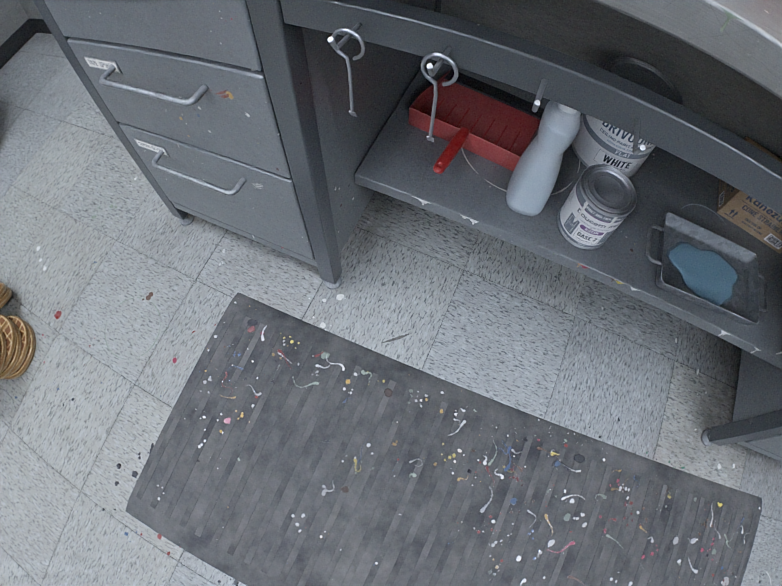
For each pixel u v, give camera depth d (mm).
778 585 726
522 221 797
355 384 973
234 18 418
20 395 959
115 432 933
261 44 444
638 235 788
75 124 1327
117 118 740
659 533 821
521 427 931
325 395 962
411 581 807
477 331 1030
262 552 830
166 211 1168
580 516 850
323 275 1014
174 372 992
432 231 1134
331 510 868
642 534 824
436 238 1126
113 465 902
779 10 203
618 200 677
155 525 849
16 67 1520
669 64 781
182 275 1090
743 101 741
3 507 839
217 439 923
